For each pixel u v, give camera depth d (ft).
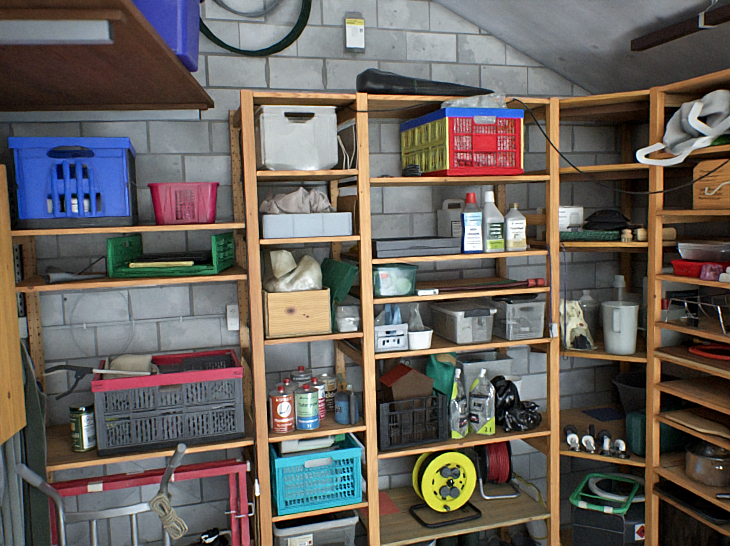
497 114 8.561
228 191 9.642
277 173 8.101
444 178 8.752
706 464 8.283
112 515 7.522
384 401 9.476
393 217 10.420
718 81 7.806
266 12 9.533
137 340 9.445
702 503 8.422
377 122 10.218
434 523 9.372
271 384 10.070
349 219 8.447
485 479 10.246
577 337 9.576
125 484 7.991
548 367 9.525
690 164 8.827
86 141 7.473
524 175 10.082
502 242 9.181
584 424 10.719
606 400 11.895
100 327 9.285
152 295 9.453
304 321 8.408
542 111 9.383
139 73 6.584
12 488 7.094
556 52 10.334
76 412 7.965
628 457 9.264
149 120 8.437
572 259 11.446
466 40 10.531
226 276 8.025
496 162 8.647
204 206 8.061
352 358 9.372
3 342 6.497
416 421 9.067
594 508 9.092
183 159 9.426
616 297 9.855
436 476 9.525
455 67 10.514
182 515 9.840
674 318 9.068
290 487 8.602
